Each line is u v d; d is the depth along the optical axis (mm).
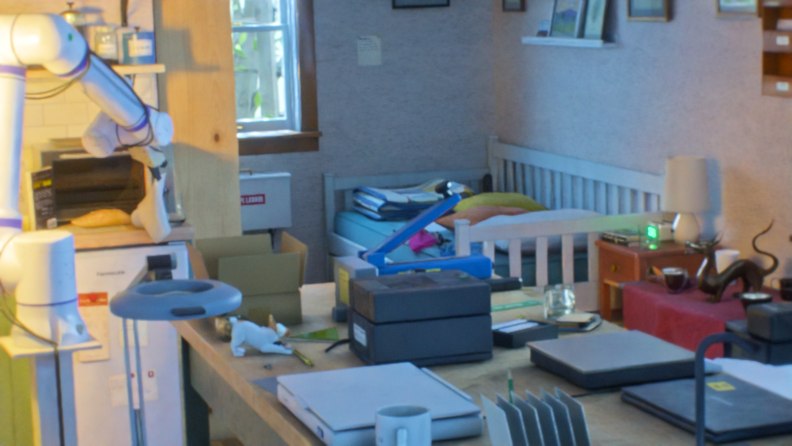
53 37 4248
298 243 3620
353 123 8312
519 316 3532
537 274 6517
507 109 8373
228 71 5828
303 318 3626
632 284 6058
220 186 5871
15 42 4272
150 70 5417
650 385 2824
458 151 8509
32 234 4256
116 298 2026
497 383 2970
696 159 6223
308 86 8195
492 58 8503
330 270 8251
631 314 6002
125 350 2445
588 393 2860
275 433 3058
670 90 6654
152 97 5663
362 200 8037
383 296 3070
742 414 2616
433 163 8474
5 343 4272
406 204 7844
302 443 2658
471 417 2610
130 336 5121
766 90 5809
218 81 5821
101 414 5125
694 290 5906
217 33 5799
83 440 5117
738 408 2653
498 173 8431
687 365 2945
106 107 4571
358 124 8321
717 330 5397
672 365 2935
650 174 6768
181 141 5807
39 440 4274
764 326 2317
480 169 8477
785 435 2569
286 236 3739
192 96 5799
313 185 8287
